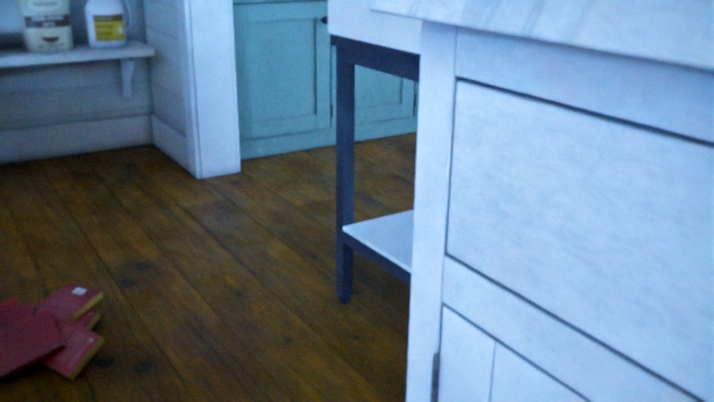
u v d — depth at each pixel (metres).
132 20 3.156
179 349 1.715
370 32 1.553
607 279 0.392
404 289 2.015
